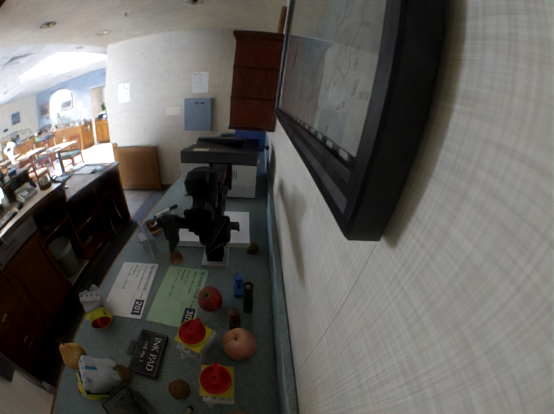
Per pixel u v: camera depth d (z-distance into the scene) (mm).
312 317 265
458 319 62
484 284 53
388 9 61
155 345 383
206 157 910
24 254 633
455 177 71
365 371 123
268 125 1079
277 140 910
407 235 105
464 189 67
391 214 111
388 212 110
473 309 56
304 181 361
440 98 73
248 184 1013
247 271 660
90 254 1454
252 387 363
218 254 642
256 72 902
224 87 2205
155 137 2441
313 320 259
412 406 69
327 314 214
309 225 314
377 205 106
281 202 648
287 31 581
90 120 4642
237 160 936
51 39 559
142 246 619
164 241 713
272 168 1085
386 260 123
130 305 465
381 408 92
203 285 583
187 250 696
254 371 396
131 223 2123
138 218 2225
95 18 690
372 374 114
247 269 667
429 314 80
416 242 97
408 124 81
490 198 53
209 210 394
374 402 101
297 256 383
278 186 755
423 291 87
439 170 81
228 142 1166
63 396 177
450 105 68
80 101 4160
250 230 847
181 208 916
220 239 403
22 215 613
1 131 1988
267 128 1083
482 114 51
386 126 82
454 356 58
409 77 68
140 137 2397
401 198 112
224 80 2152
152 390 301
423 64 63
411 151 89
